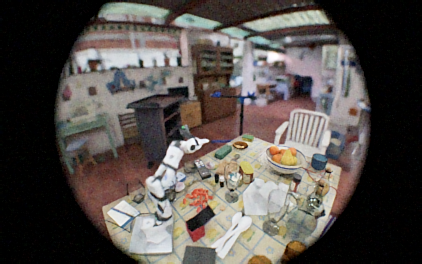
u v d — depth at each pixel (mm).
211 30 9689
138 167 2069
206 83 3666
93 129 2328
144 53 7080
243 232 506
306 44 5742
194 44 3367
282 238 464
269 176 798
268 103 5700
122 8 2229
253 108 5041
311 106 5088
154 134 1813
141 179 1823
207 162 894
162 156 1918
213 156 1016
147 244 444
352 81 2967
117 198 1500
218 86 3755
